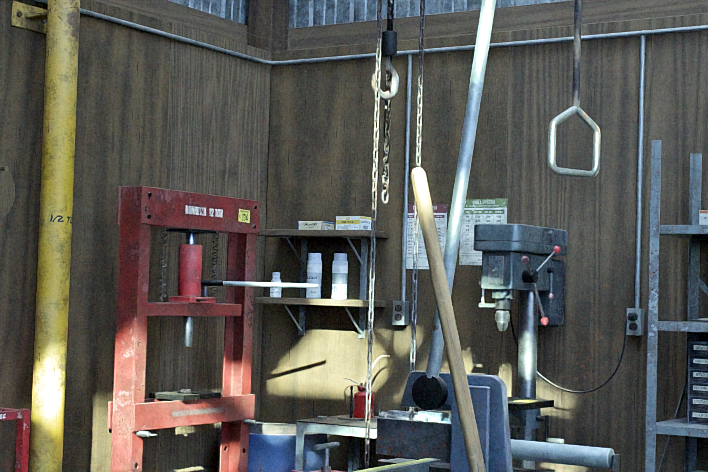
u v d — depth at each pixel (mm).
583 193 5346
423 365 5693
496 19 5764
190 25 5944
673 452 5097
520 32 5532
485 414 2610
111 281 5291
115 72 5308
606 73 5321
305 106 6089
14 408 4859
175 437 5628
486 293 5552
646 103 5226
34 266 4940
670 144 5166
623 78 5282
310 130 6068
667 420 4857
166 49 5571
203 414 5218
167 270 5580
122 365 4934
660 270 5161
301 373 6025
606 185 5296
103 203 5251
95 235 5213
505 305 4954
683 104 5147
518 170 5504
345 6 6230
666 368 5128
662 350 5140
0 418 4451
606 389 5252
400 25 6020
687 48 5150
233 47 5961
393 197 5816
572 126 5386
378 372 5810
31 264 4927
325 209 6002
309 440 5619
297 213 6082
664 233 4693
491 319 5534
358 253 5897
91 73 5193
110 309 5287
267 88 6181
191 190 5712
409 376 2747
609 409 5242
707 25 5091
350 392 5611
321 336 5978
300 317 6038
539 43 5461
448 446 2665
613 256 5265
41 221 4756
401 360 5752
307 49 6100
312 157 6054
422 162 5748
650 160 5205
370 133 5896
